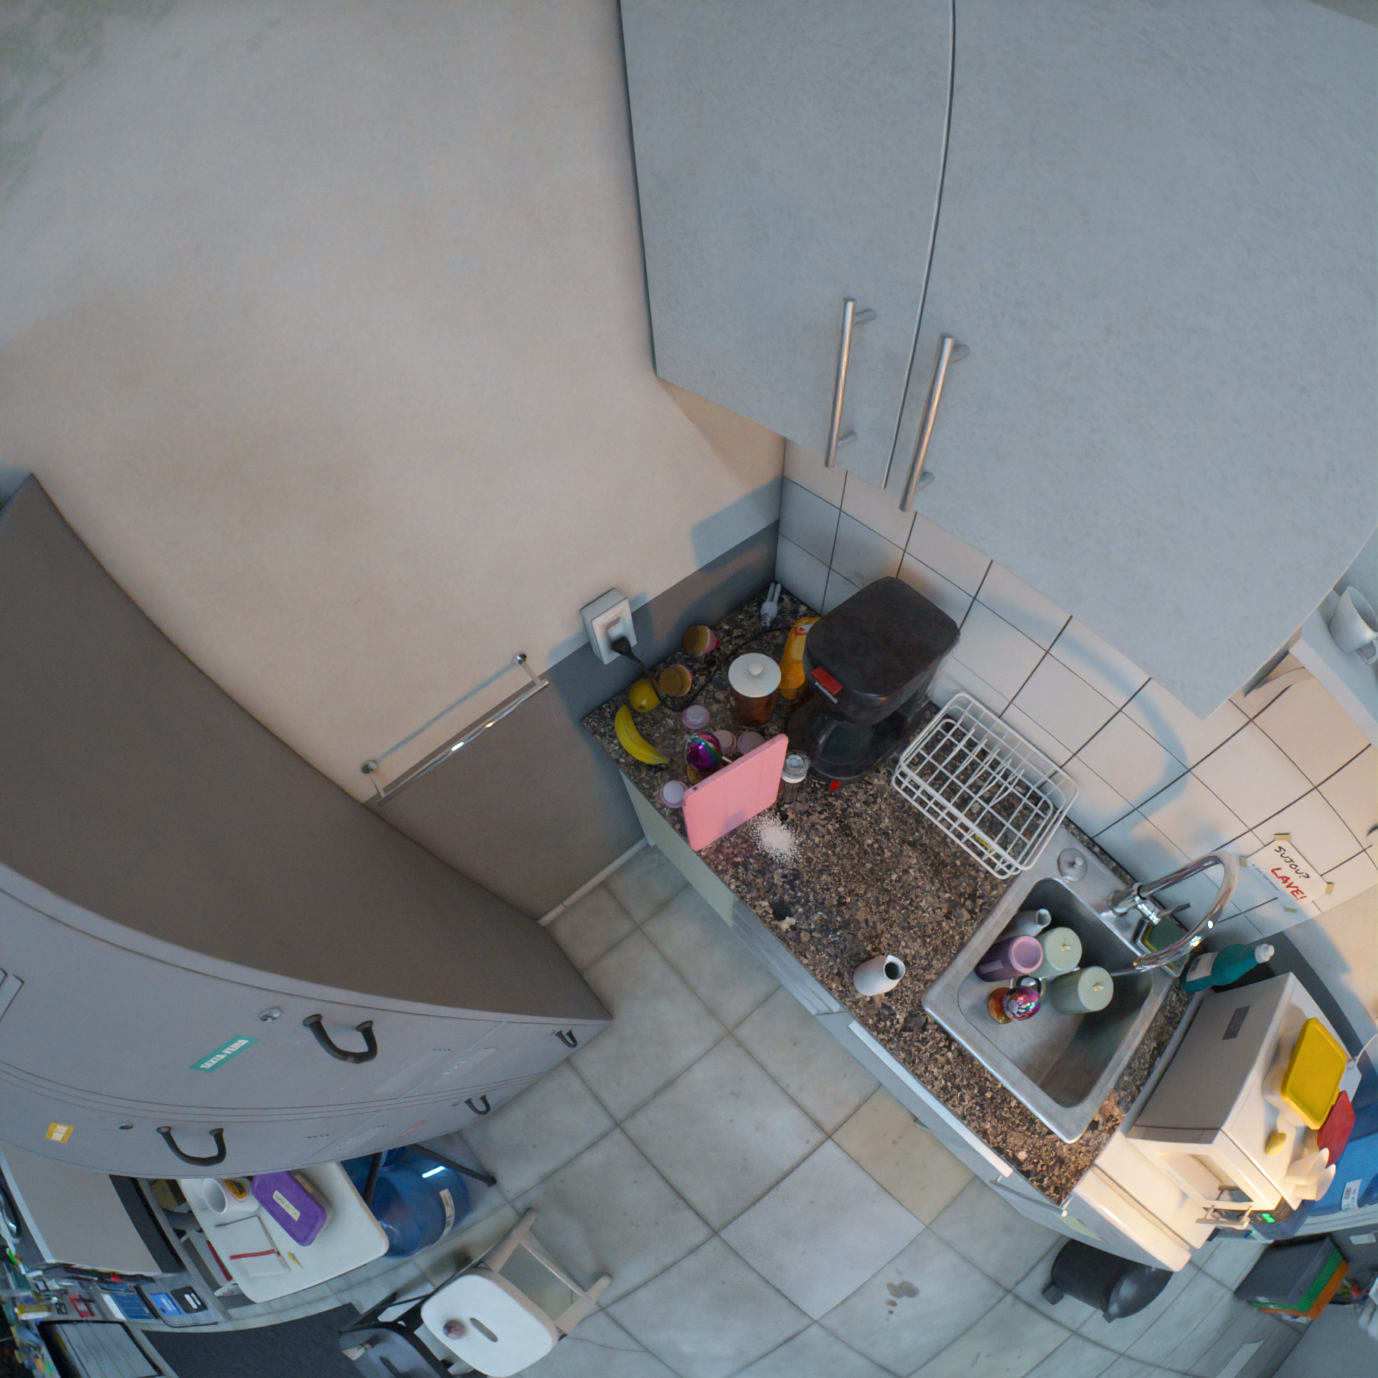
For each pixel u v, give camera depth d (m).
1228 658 0.317
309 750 0.691
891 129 0.267
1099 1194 0.582
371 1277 1.016
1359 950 0.421
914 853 0.937
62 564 0.275
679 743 1.087
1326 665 0.307
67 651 0.253
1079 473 0.350
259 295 0.328
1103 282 0.245
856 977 0.804
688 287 0.539
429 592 0.688
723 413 0.839
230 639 0.514
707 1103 1.407
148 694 0.360
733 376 0.585
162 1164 0.323
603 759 1.304
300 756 0.684
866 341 0.427
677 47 0.303
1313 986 0.531
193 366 0.323
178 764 0.359
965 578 0.850
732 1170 1.290
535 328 0.546
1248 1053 0.495
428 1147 1.317
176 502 0.386
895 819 0.975
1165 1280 0.570
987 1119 0.675
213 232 0.253
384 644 0.686
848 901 0.900
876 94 0.250
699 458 0.874
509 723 0.980
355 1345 0.607
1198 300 0.199
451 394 0.535
